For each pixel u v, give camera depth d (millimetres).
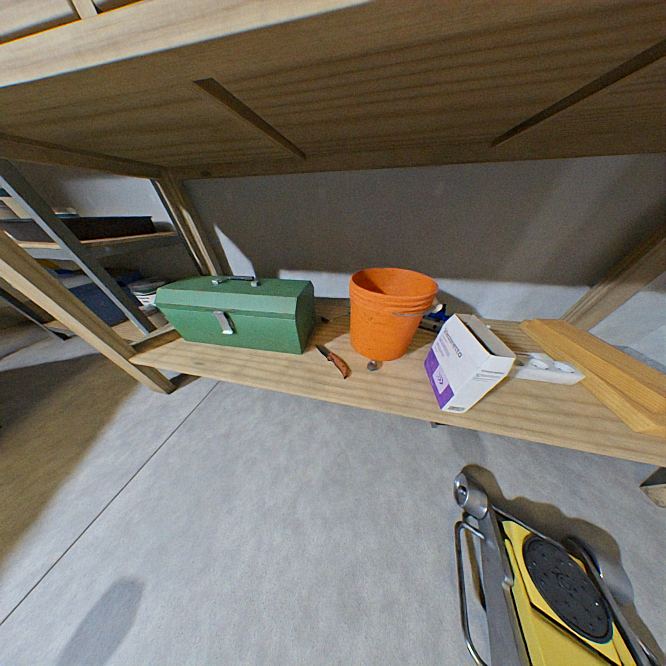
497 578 292
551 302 656
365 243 662
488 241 578
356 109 257
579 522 387
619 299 545
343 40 120
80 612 307
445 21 108
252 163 523
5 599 318
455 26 111
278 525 389
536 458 487
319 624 295
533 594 270
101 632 292
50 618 303
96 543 371
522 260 592
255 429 561
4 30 136
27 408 632
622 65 192
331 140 370
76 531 385
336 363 494
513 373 450
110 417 600
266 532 381
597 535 372
